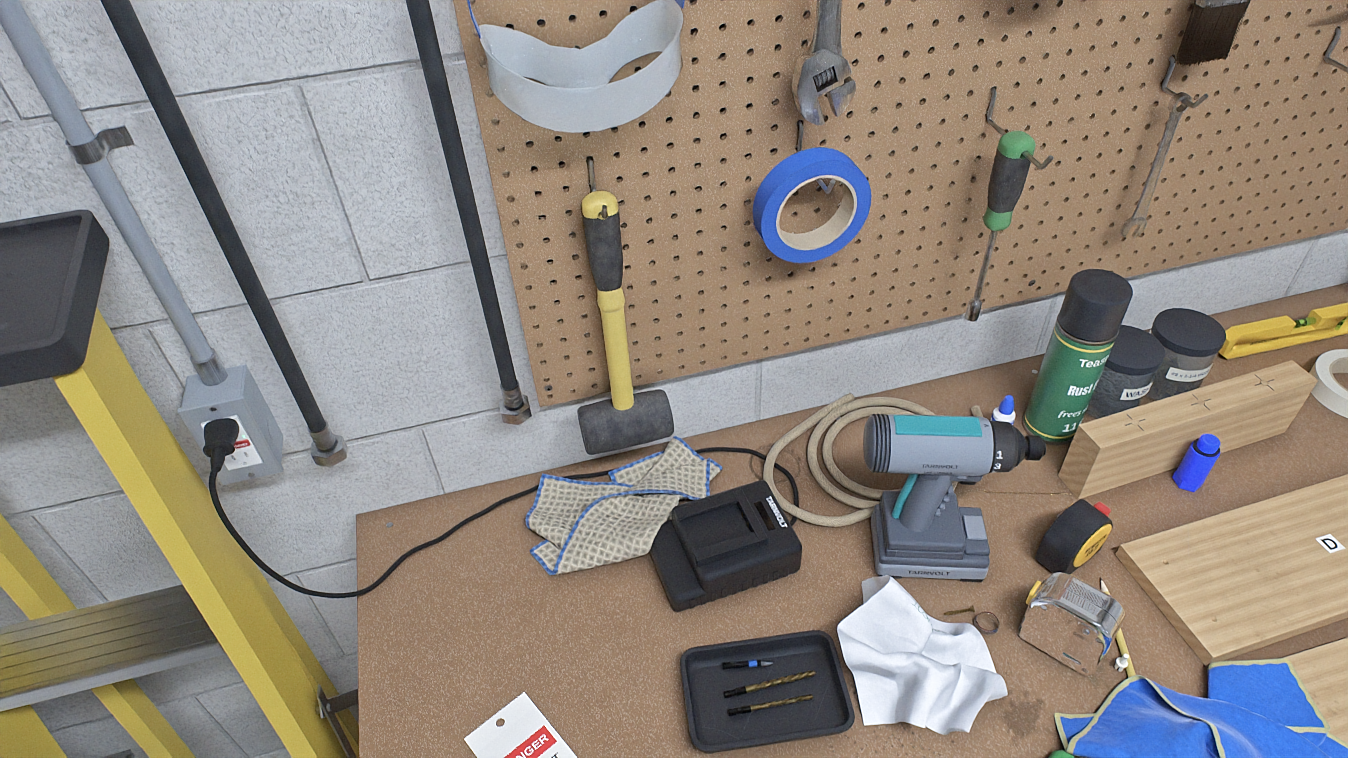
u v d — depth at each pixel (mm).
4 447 853
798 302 979
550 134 764
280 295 825
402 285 854
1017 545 974
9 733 835
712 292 935
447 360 930
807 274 955
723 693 856
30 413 836
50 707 1130
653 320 944
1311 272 1249
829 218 911
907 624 850
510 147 762
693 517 957
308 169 752
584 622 925
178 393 866
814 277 961
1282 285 1250
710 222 873
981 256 1010
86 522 943
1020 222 990
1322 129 1027
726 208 867
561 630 920
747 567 914
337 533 1061
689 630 914
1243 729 789
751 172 847
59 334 625
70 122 657
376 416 955
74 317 646
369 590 947
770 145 833
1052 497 1020
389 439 982
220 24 659
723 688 864
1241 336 1147
